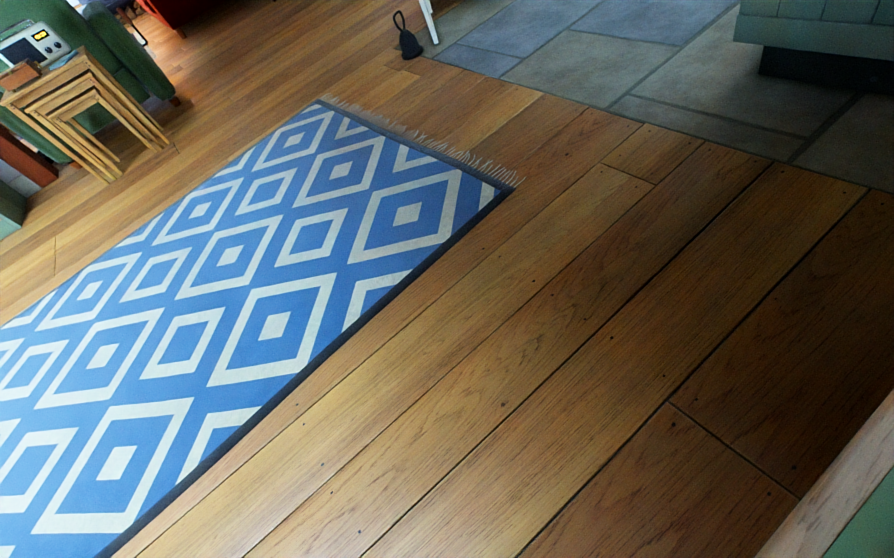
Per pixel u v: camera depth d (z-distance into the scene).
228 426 1.048
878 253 0.811
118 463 1.092
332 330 1.133
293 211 1.549
